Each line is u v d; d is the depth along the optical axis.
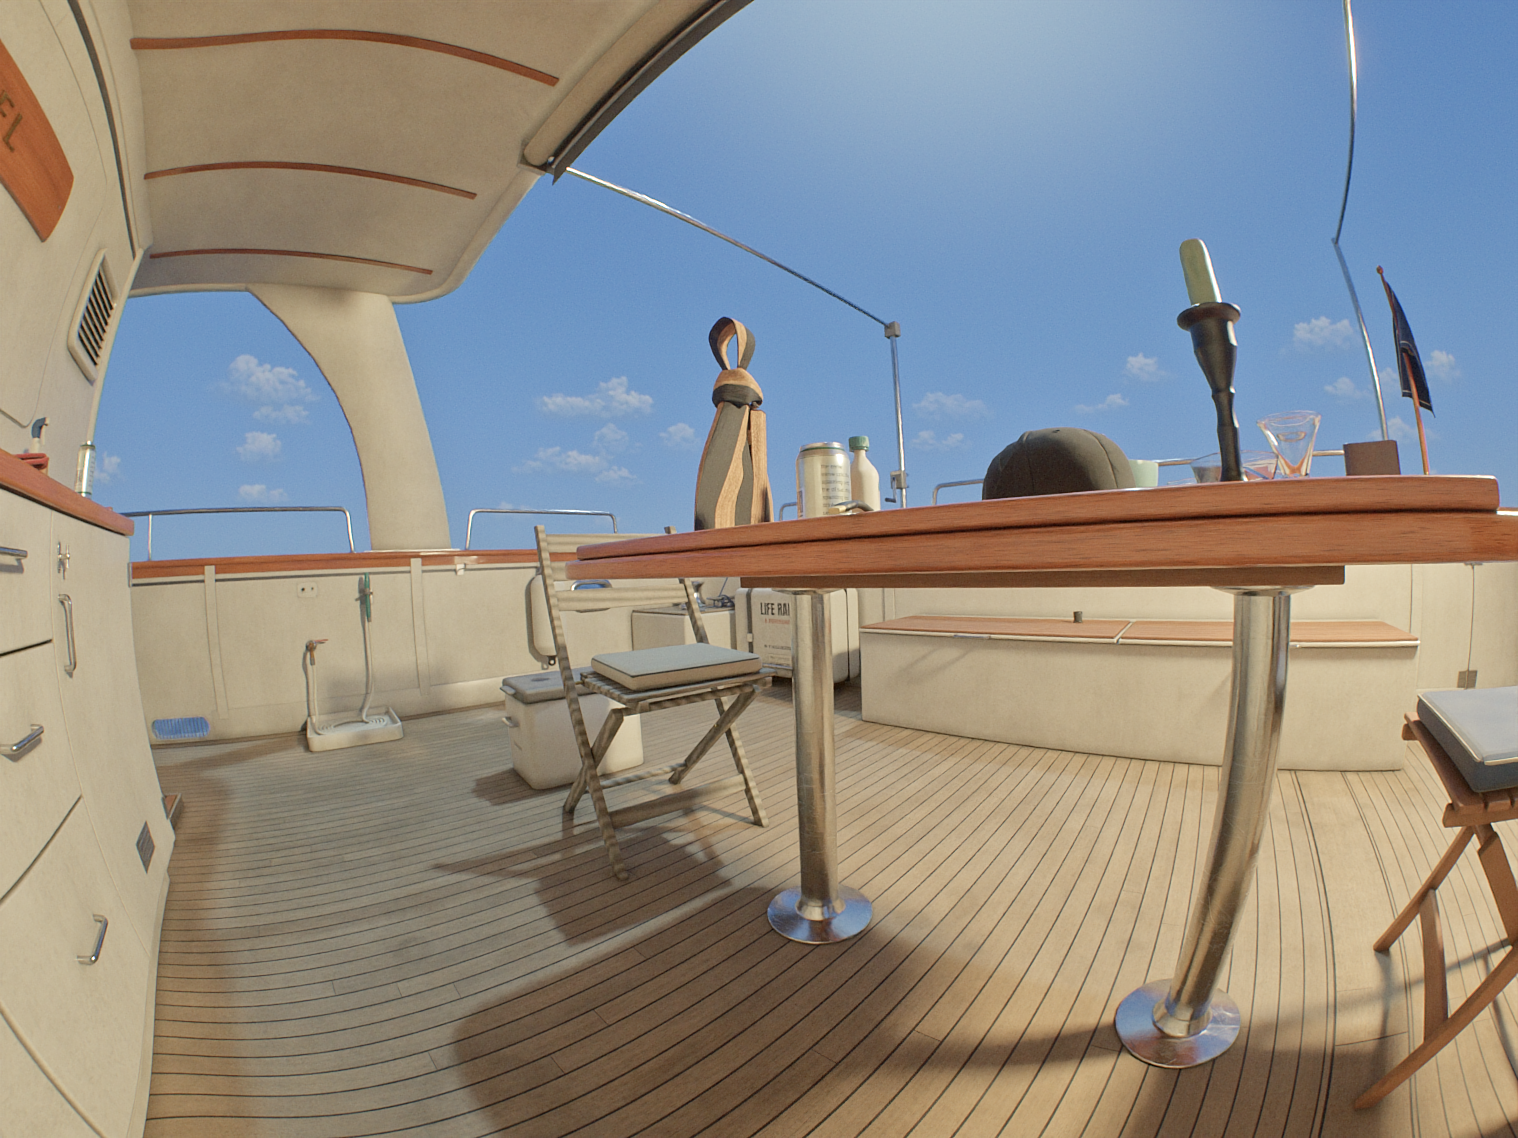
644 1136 0.448
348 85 0.723
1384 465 0.401
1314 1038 0.341
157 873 0.431
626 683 1.112
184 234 0.815
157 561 1.363
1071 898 0.946
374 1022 0.524
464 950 0.789
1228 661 1.430
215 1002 0.323
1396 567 1.320
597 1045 0.613
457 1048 0.536
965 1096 0.508
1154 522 0.306
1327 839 0.847
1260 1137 0.221
